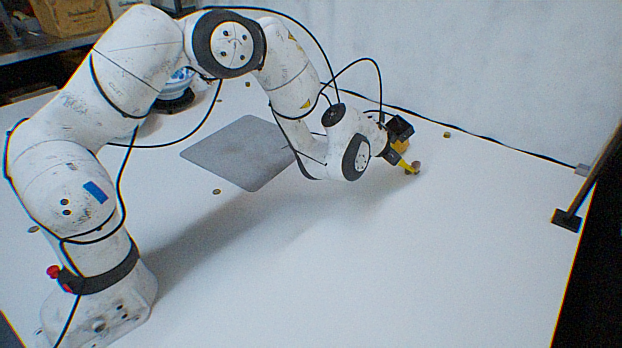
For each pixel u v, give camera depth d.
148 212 0.978
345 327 0.728
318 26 1.524
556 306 0.774
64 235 0.554
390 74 1.419
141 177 1.096
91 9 1.787
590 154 1.121
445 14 1.187
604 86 1.024
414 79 1.378
